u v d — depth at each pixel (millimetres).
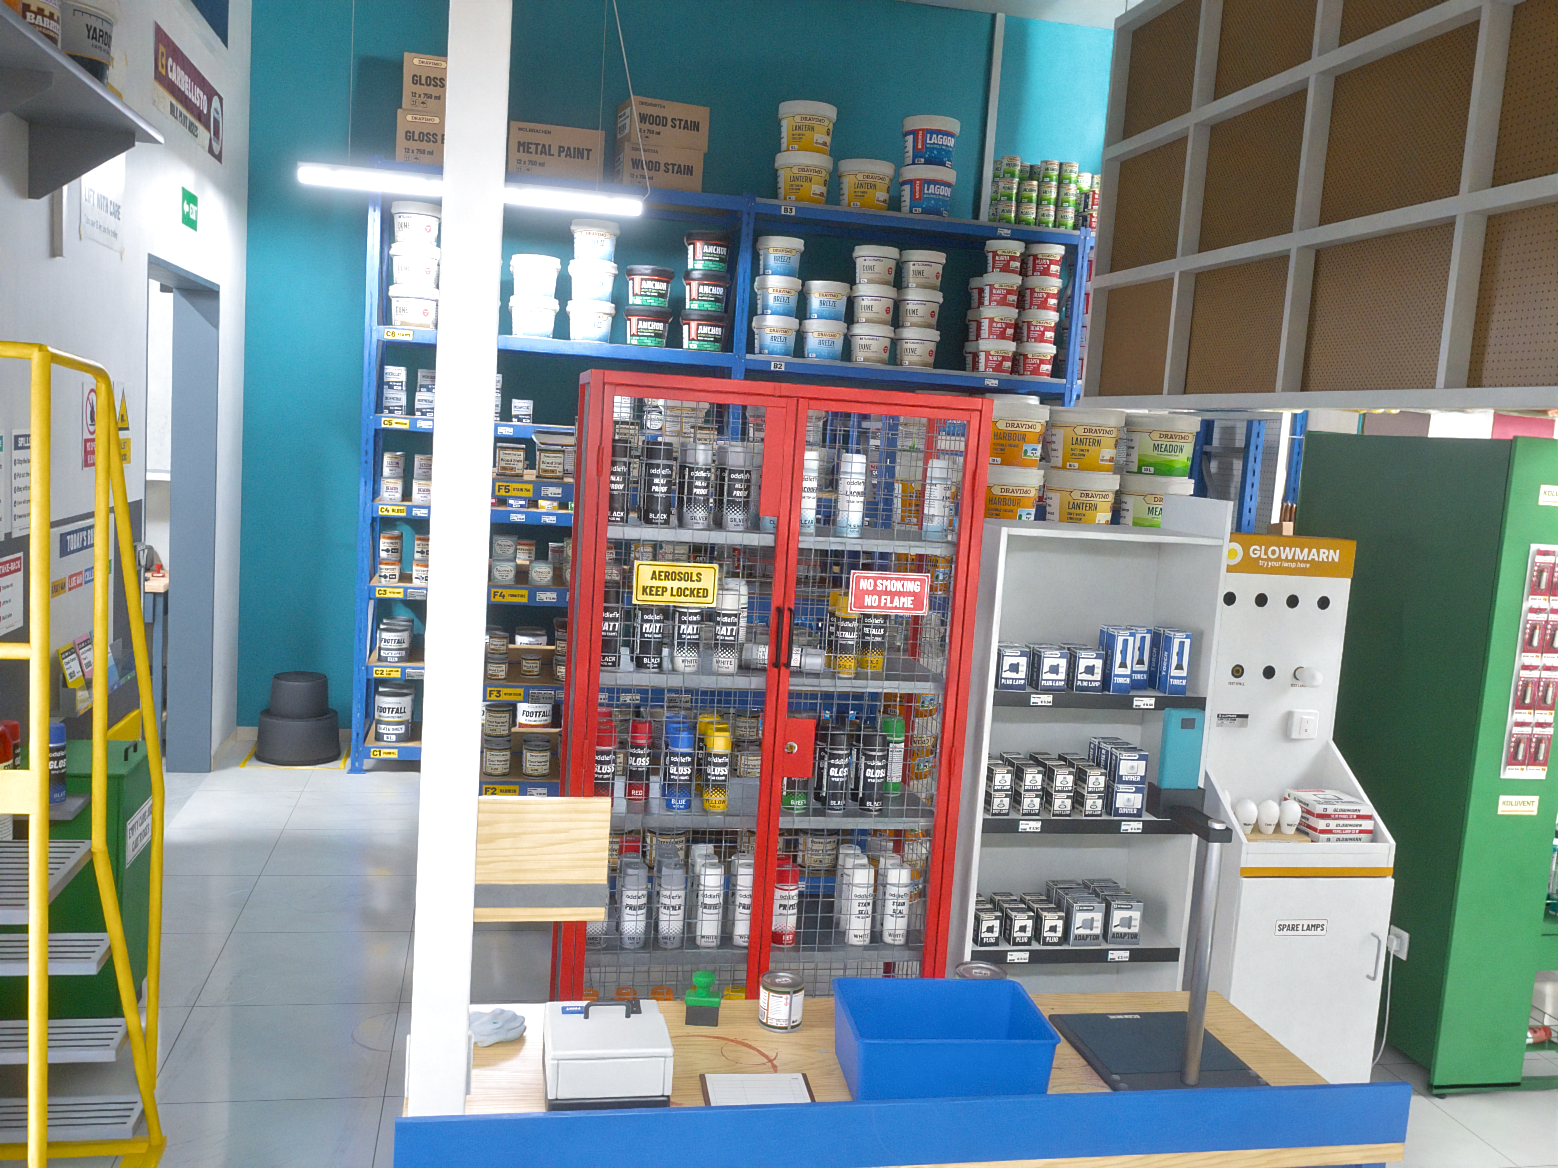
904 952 3620
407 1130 1721
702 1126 1799
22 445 3825
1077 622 3961
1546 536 3901
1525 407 4054
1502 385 4263
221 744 6939
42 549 2104
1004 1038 2224
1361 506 4519
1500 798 3983
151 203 5114
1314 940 3727
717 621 3462
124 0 4645
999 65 7658
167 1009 4104
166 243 5367
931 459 3534
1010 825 3621
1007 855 4011
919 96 7627
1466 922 4015
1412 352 4689
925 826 3586
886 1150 1856
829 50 7497
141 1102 3019
